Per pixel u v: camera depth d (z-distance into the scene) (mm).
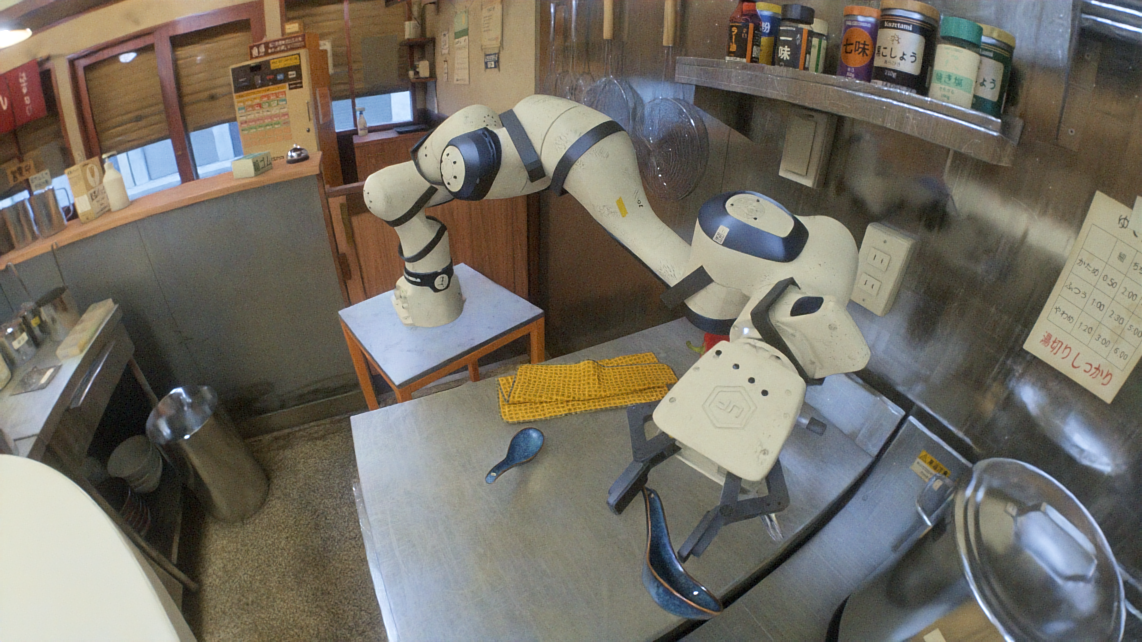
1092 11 143
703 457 301
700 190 869
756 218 370
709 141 806
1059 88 239
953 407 457
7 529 112
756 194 390
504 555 463
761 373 312
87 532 140
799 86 410
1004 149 265
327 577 1057
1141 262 192
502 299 1120
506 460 561
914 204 469
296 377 1491
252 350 1349
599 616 398
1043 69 249
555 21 1194
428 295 974
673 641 950
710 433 292
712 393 314
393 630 406
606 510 523
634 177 521
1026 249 332
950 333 453
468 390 716
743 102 618
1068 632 139
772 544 462
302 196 1211
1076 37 164
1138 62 140
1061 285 292
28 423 473
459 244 1589
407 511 506
